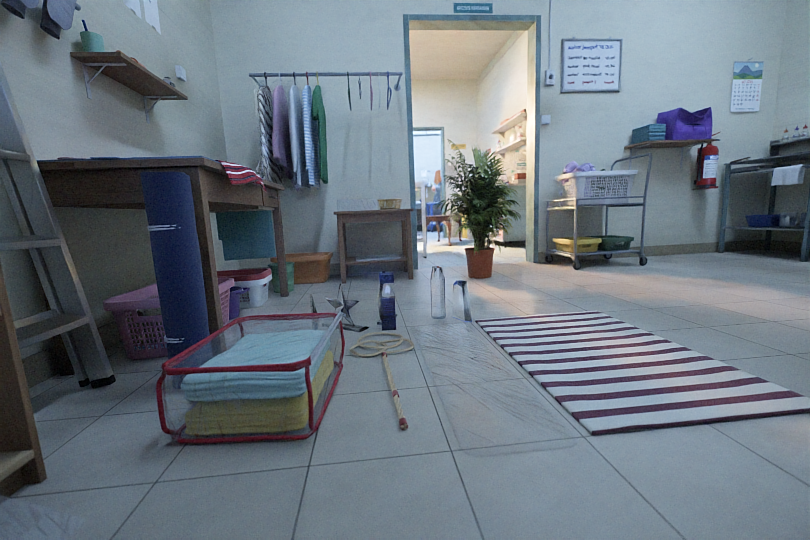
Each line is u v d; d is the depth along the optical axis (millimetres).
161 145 2068
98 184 1210
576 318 1650
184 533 605
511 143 5028
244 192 1706
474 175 2774
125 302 1319
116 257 1644
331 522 614
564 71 3227
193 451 821
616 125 3357
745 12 3323
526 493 657
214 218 2733
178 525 621
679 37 3296
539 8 3137
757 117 3485
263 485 706
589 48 3220
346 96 3085
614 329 1485
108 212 1610
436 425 880
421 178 10627
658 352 1238
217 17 2900
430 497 658
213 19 2900
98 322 1513
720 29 3323
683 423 834
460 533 582
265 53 2974
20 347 905
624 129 3370
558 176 3151
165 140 2113
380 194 3234
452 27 3186
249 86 2998
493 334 1479
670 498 632
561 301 1993
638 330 1451
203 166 1235
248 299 2137
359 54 3046
